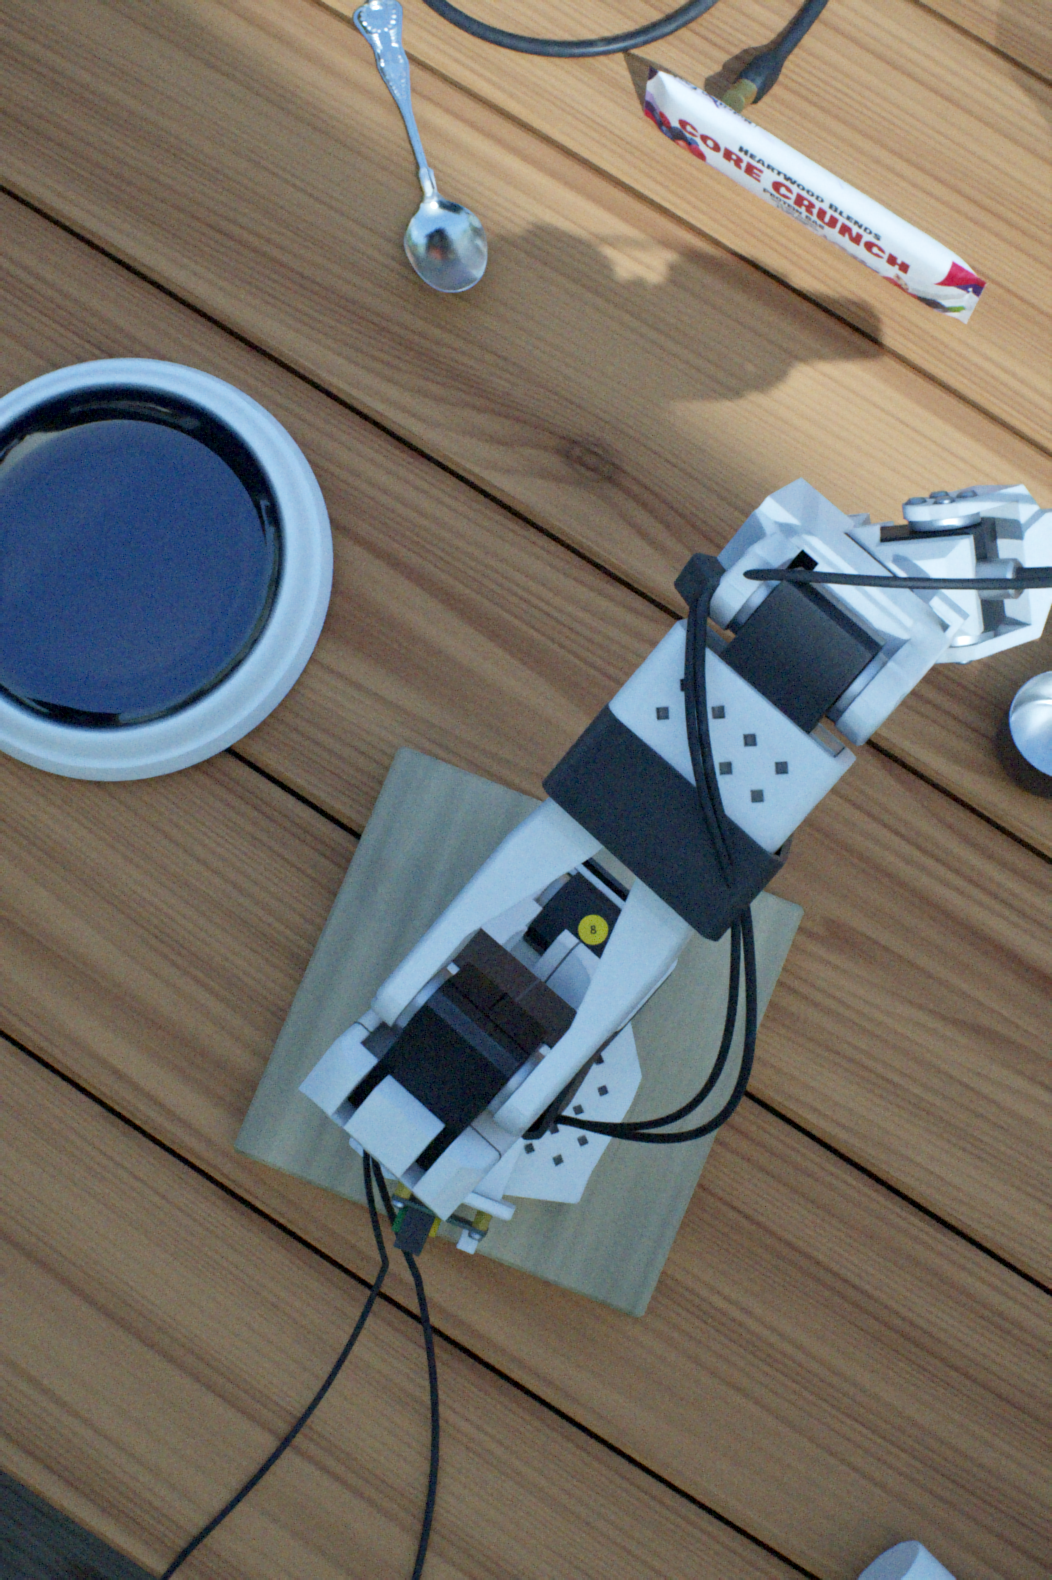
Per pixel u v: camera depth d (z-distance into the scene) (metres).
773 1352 0.844
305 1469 0.839
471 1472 0.838
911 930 0.866
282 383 0.899
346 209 0.909
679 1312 0.846
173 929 0.868
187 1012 0.864
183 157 0.913
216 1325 0.847
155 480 0.886
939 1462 0.837
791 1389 0.842
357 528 0.890
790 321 0.901
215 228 0.908
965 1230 0.852
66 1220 0.853
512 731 0.878
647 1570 0.833
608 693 0.880
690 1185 0.837
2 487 0.886
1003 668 0.880
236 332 0.906
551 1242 0.834
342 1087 0.612
